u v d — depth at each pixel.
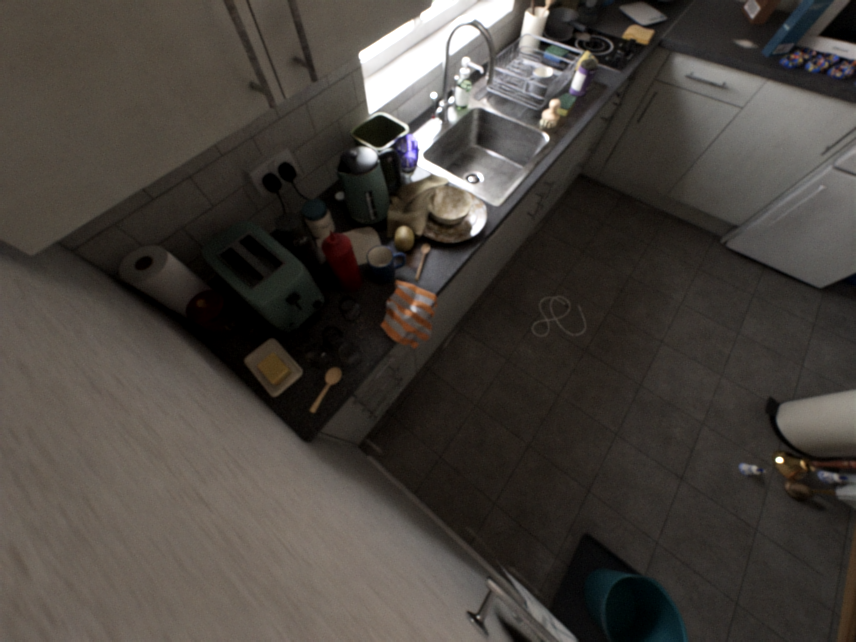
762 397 1.707
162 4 0.384
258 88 0.497
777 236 1.888
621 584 1.362
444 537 1.196
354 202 0.984
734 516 1.472
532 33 1.499
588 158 1.992
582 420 1.667
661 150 1.995
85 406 0.273
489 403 1.713
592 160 2.281
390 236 1.069
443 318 1.422
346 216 1.091
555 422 1.664
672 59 1.679
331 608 0.287
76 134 0.387
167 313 0.903
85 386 0.299
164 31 0.398
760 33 1.611
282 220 0.935
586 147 1.903
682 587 1.362
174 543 0.218
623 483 1.536
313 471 0.624
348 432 1.219
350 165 0.905
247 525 0.300
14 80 0.333
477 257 1.292
